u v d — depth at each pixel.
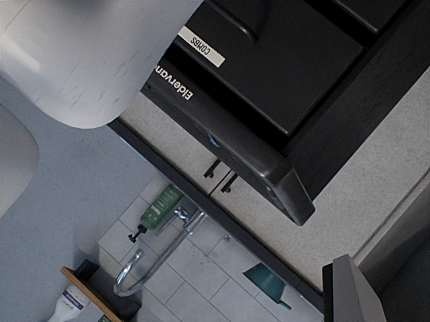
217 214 2.707
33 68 0.686
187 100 1.402
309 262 2.642
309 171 1.546
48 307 3.423
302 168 1.496
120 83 0.691
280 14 1.402
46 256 3.467
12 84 0.711
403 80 1.639
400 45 1.462
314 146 1.463
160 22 0.695
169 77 1.413
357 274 0.151
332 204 2.664
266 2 1.408
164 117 2.823
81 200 3.487
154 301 3.340
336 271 0.150
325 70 1.376
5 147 0.697
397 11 1.385
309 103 1.371
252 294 3.276
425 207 2.824
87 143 3.532
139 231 3.353
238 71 1.396
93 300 3.267
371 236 2.641
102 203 3.468
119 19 0.680
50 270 3.452
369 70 1.417
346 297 0.145
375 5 1.381
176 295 3.329
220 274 3.314
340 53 1.377
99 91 0.688
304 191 1.535
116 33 0.680
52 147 3.557
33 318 3.425
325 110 1.382
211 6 1.386
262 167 1.366
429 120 2.661
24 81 0.696
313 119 1.382
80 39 0.678
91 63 0.680
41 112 3.598
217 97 1.776
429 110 2.667
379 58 1.416
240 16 1.411
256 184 1.741
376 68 1.442
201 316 3.295
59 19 0.676
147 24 0.688
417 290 3.156
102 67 0.682
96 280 3.409
